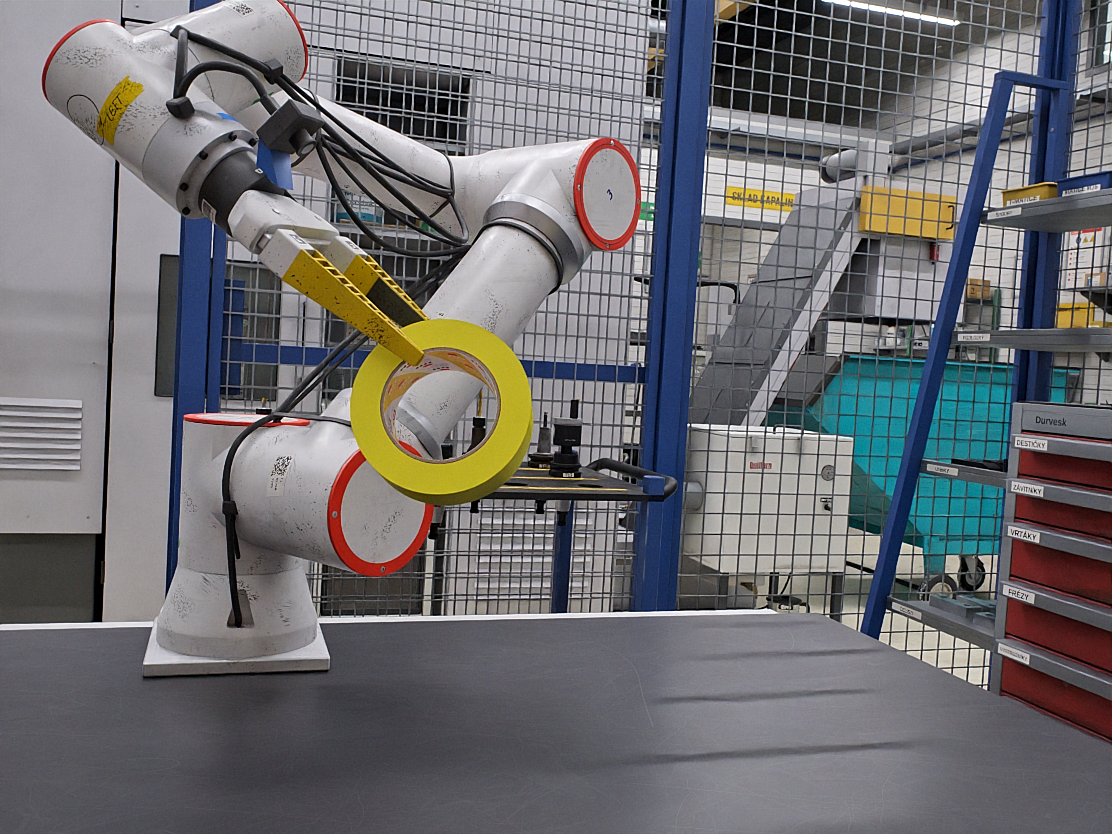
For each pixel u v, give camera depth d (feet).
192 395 6.750
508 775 2.406
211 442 3.054
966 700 3.189
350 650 3.331
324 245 2.518
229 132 2.393
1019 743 2.830
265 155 2.393
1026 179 25.327
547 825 2.159
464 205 3.713
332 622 3.696
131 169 2.445
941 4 28.682
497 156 3.679
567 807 2.252
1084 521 5.307
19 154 10.081
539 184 3.422
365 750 2.506
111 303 11.089
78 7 10.154
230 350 6.980
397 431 2.896
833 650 3.682
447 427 3.089
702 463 13.066
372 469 2.790
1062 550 5.295
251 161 2.412
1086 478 5.306
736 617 4.092
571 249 3.416
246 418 3.196
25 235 10.143
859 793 2.423
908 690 3.257
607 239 3.539
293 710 2.752
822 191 16.049
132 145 2.386
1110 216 7.594
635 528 7.900
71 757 2.361
